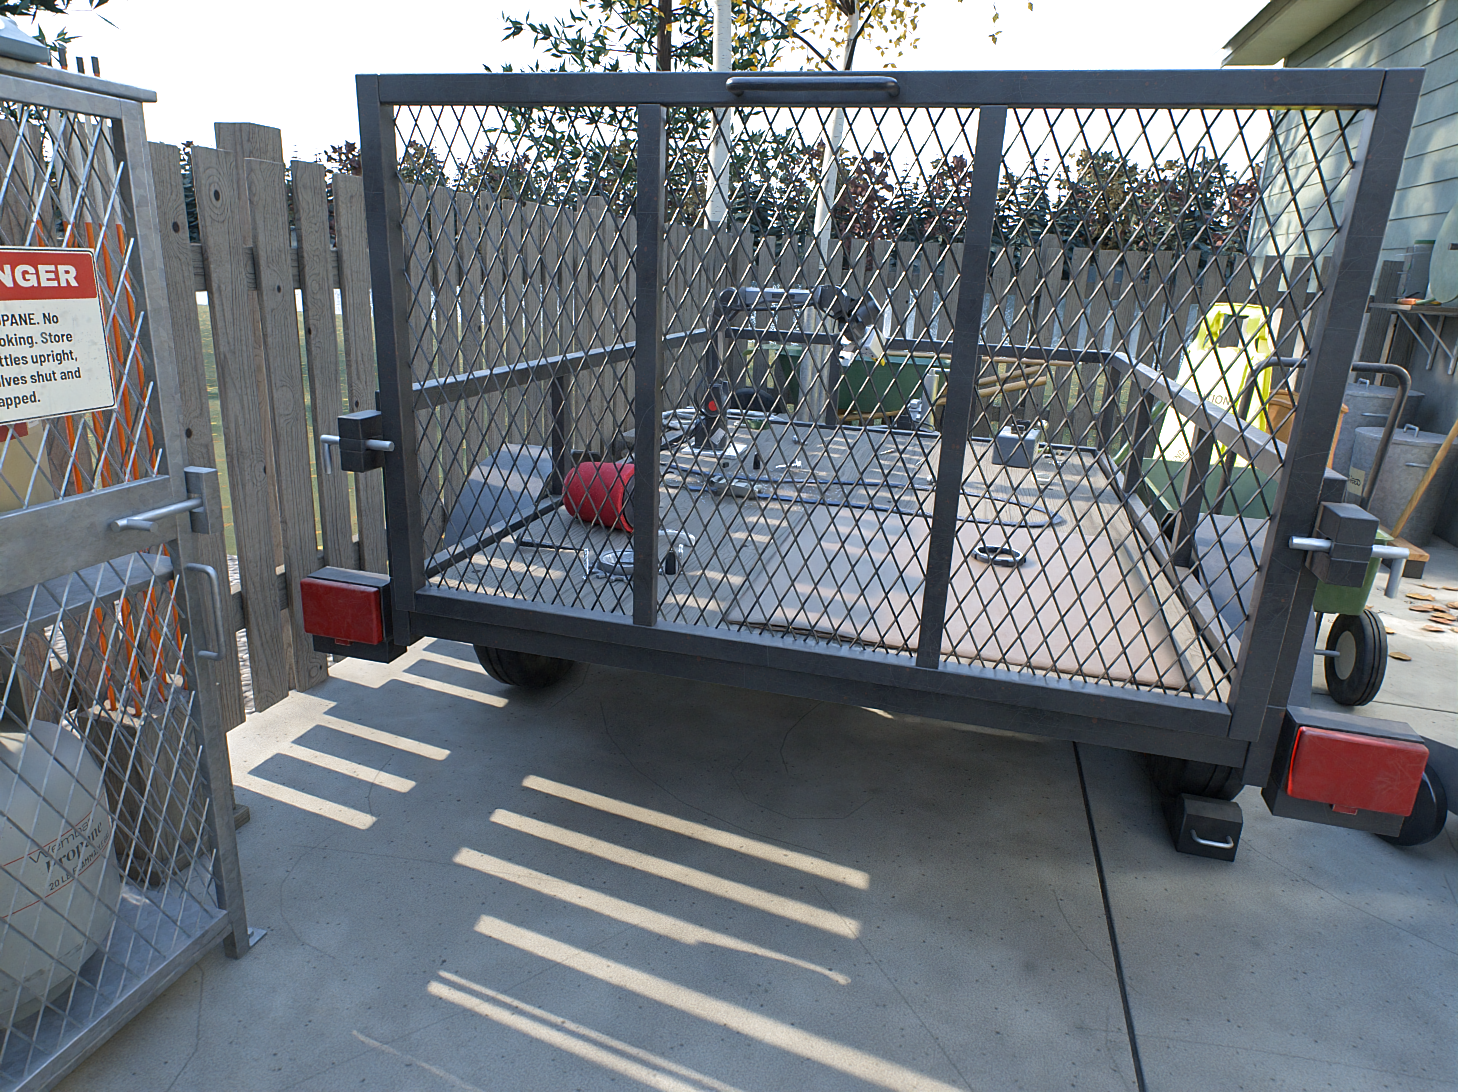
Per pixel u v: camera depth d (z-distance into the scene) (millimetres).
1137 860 1688
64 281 952
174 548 1140
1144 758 2050
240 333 1788
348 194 2040
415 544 1392
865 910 1523
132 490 1063
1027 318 4892
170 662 1719
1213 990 1385
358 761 1892
